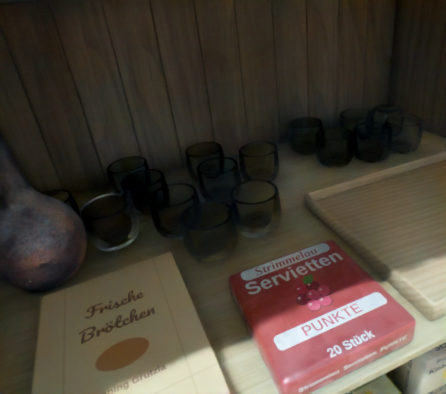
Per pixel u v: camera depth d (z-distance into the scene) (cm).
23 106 68.6
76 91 71.0
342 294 41.5
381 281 47.6
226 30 77.2
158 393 33.9
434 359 63.3
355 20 87.9
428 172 71.0
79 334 41.1
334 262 46.3
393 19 91.9
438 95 85.6
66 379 36.2
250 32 79.3
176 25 73.0
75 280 53.8
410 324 37.4
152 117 78.7
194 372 35.5
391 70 97.9
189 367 36.0
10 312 49.2
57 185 76.9
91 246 61.1
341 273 44.5
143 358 37.5
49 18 64.6
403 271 47.8
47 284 50.7
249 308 41.0
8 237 46.8
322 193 66.0
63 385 35.6
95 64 70.3
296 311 39.9
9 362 42.1
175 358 37.1
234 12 76.4
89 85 71.4
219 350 40.7
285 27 81.9
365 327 37.2
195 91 80.0
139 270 49.9
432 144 84.3
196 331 39.8
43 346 40.1
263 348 36.8
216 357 37.4
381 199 63.9
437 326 40.7
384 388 68.0
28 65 66.2
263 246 56.6
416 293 42.4
